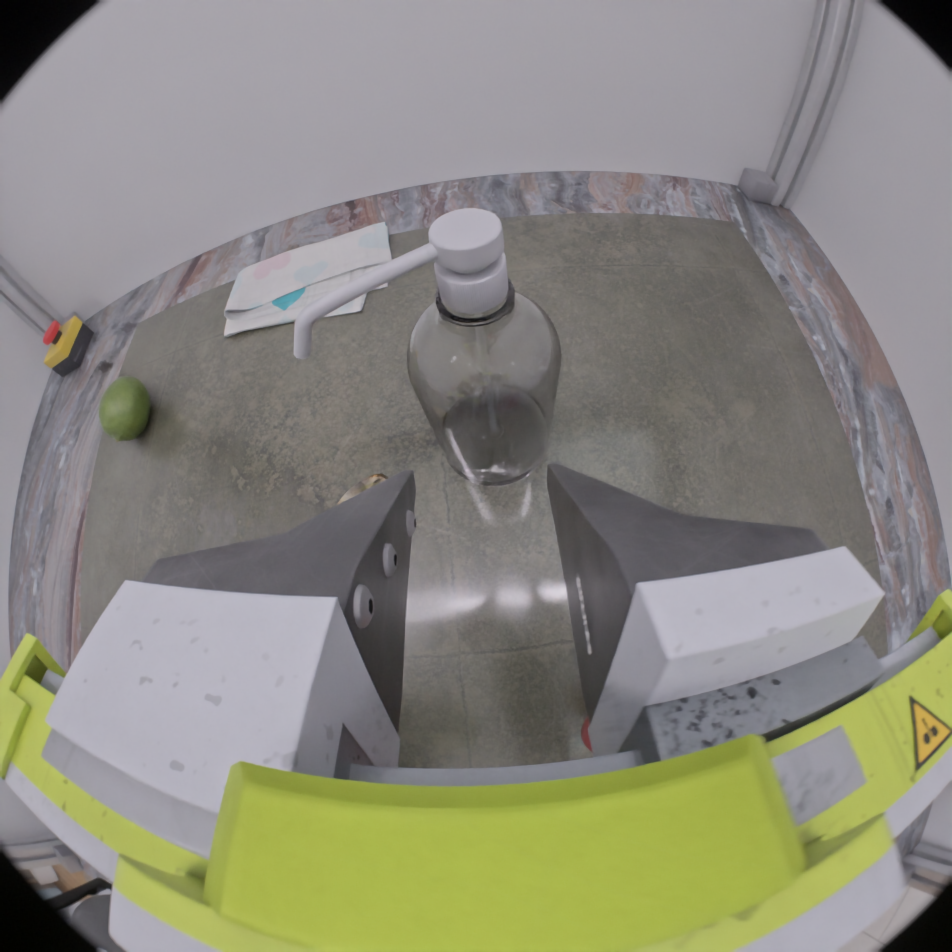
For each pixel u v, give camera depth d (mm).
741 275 331
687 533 58
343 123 306
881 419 271
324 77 244
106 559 280
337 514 73
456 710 231
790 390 286
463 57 250
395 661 68
